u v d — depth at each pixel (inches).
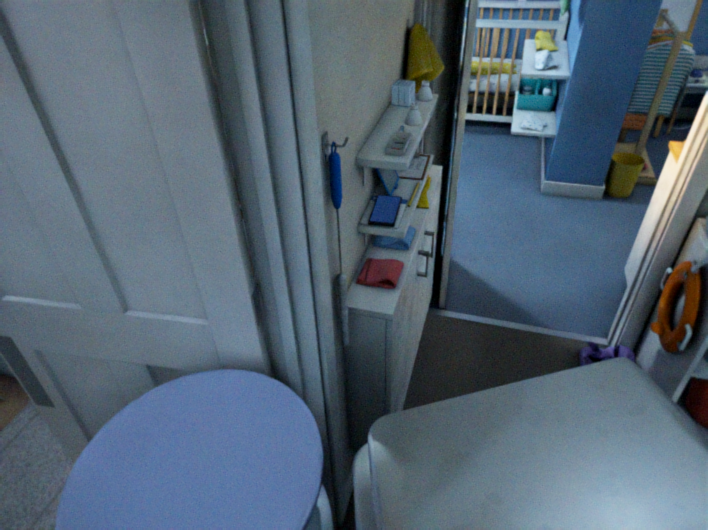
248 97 32.39
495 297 102.29
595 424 35.20
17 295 48.86
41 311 49.01
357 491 35.61
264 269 42.05
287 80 31.45
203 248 39.90
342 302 49.06
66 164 37.99
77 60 32.69
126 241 41.68
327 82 38.28
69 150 37.16
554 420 35.51
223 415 43.18
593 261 110.63
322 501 48.41
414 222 63.75
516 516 30.45
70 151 37.20
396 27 57.25
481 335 94.13
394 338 54.21
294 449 40.36
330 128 40.51
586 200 130.47
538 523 30.11
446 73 82.11
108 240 42.01
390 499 31.40
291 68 31.25
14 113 35.67
